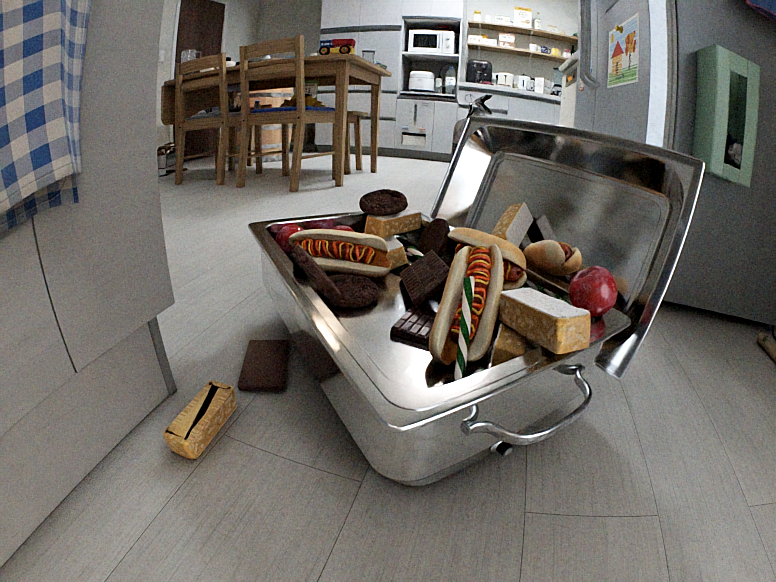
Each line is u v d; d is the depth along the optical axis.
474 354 0.396
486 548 0.308
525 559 0.290
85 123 0.267
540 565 0.281
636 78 0.692
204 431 0.402
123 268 0.371
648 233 0.476
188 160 3.606
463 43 3.275
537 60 3.372
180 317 0.688
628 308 0.491
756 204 0.609
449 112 3.412
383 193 0.707
